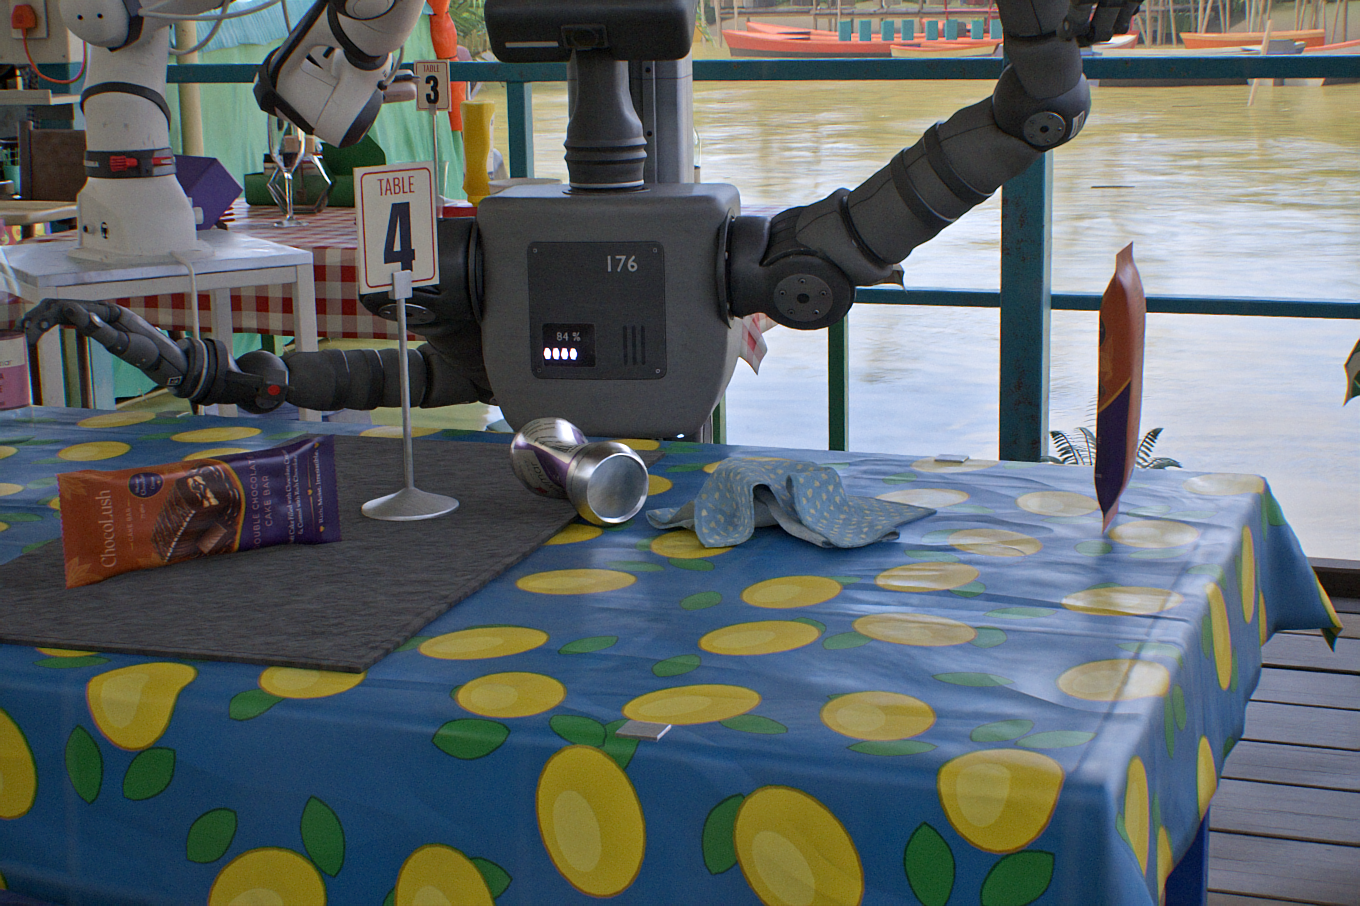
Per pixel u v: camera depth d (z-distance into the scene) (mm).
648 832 1142
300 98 3295
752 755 1121
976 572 1446
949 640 1302
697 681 1234
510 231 1974
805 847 1113
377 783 1198
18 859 1295
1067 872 1067
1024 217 3987
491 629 1344
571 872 1159
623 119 1970
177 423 2001
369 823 1203
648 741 1142
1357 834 2907
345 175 3999
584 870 1156
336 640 1314
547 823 1163
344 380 2195
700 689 1220
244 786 1225
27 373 1921
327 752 1206
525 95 4396
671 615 1364
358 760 1200
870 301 4221
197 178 3444
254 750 1221
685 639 1313
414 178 1589
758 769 1118
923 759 1104
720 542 1523
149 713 1245
